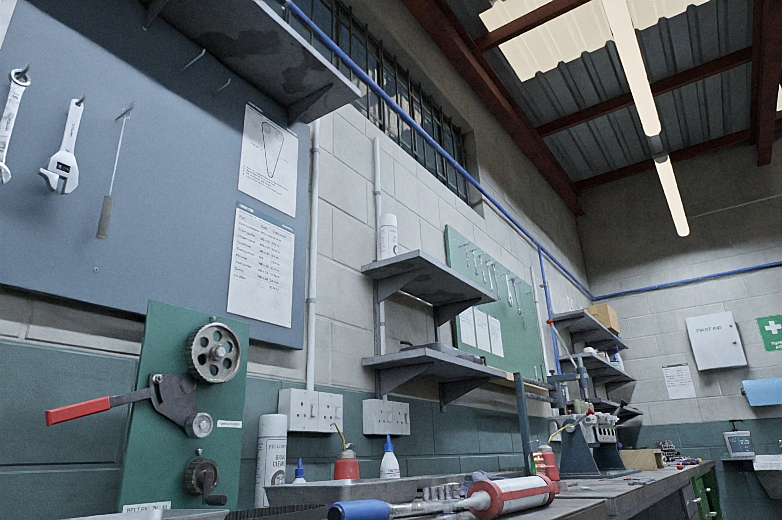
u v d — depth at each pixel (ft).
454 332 7.270
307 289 4.883
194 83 4.159
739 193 15.348
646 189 16.935
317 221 5.281
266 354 4.245
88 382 3.014
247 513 2.850
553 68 12.288
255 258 4.248
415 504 2.564
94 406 2.602
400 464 5.472
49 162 2.877
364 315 5.585
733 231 15.133
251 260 4.204
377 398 5.357
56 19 3.285
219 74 4.431
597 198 17.790
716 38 11.665
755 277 14.477
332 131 5.959
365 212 6.123
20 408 2.697
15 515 2.568
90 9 3.512
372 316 5.710
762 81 11.499
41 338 2.859
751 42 12.015
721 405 14.025
